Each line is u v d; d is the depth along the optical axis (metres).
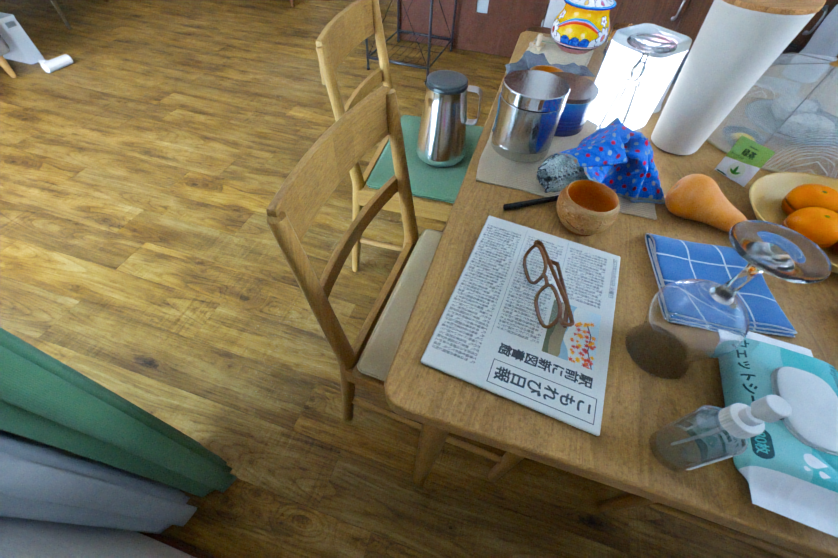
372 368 0.693
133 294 1.295
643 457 0.364
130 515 0.689
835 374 0.382
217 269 1.379
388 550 0.868
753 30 0.534
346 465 0.979
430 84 0.920
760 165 0.620
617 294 0.490
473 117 2.153
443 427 0.389
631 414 0.390
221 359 1.155
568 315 0.431
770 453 0.331
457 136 1.005
